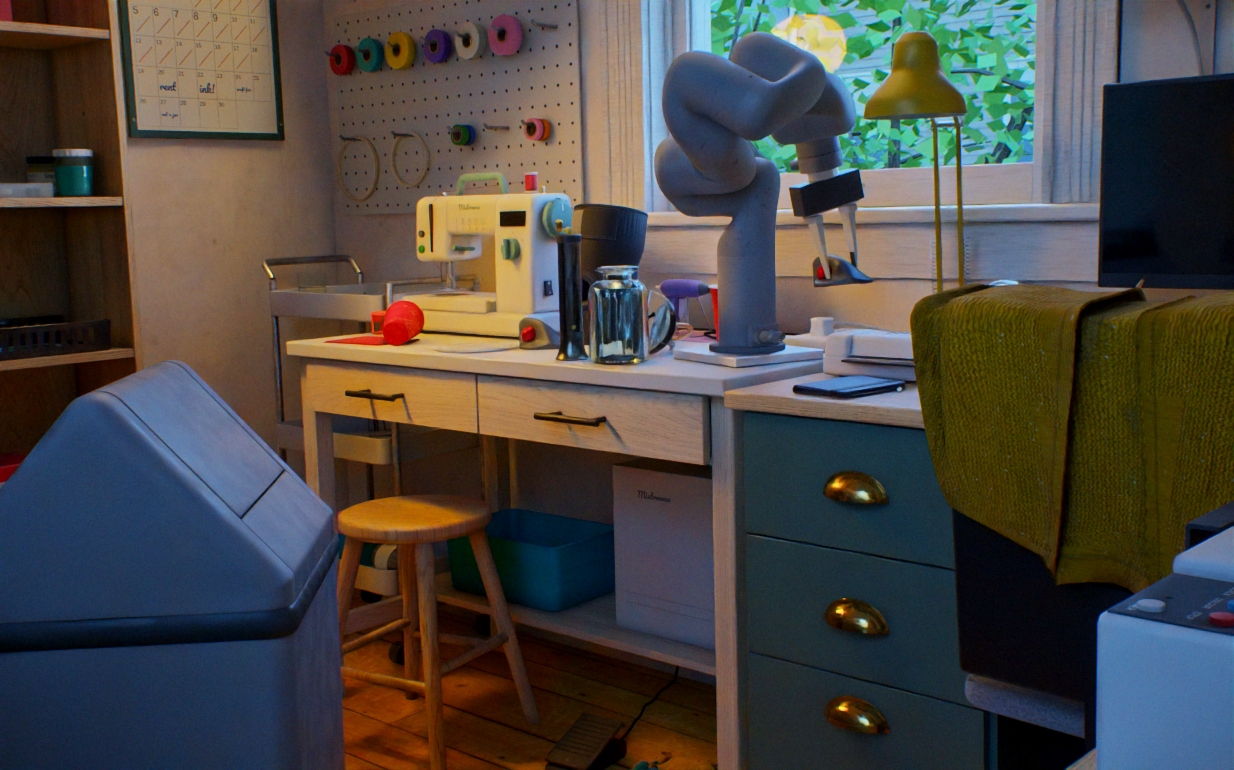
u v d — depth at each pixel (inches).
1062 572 55.87
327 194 143.34
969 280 95.83
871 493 73.17
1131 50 86.70
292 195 140.21
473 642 108.39
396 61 130.32
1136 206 80.09
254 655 54.69
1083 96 88.40
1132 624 34.61
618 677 117.70
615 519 105.76
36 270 120.15
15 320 118.60
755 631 80.40
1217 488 50.17
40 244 120.25
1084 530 55.34
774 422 77.74
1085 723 57.18
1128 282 80.91
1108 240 81.40
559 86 118.98
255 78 135.81
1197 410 50.36
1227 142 76.40
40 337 110.58
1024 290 58.19
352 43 137.49
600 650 123.72
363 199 137.19
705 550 99.97
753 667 80.81
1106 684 35.21
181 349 132.22
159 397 58.86
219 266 134.62
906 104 76.65
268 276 130.30
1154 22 85.59
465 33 123.84
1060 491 55.04
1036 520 56.23
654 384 83.94
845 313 102.94
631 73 113.62
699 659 98.81
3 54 116.92
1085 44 87.95
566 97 118.57
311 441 111.07
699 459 82.81
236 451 61.88
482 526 101.54
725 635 83.83
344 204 141.39
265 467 63.61
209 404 63.93
